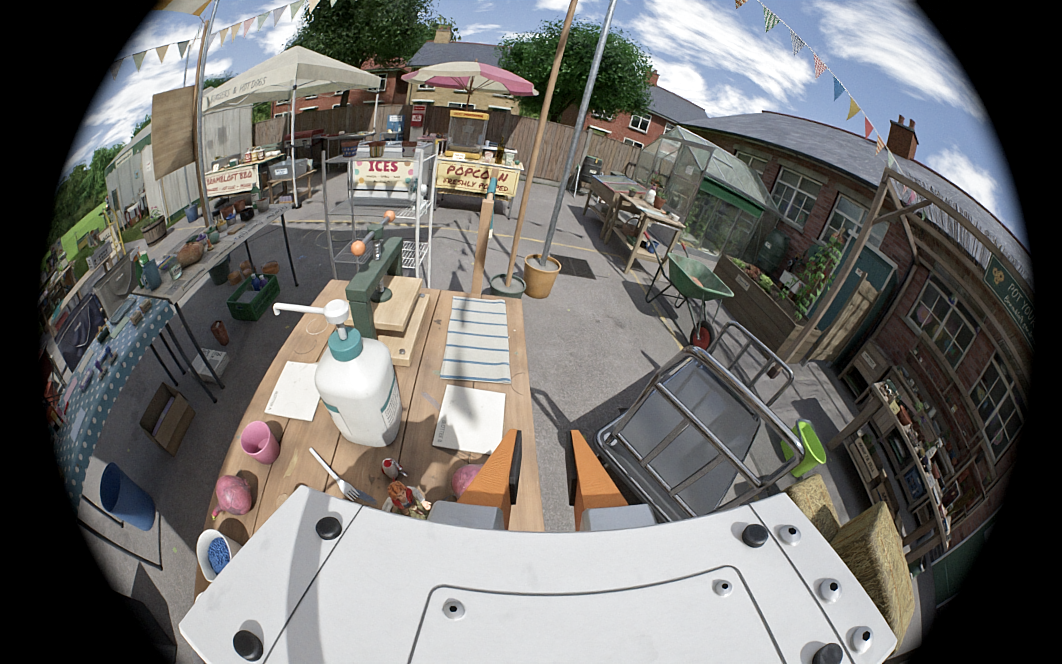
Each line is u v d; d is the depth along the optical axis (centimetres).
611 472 133.9
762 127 503.1
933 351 120.9
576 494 9.0
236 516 23.7
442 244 284.6
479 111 505.9
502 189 346.4
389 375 42.1
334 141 482.7
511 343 75.4
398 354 60.2
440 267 248.7
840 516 107.4
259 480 31.0
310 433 42.4
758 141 432.5
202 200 112.8
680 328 258.8
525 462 50.9
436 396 57.7
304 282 191.4
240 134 336.1
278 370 49.5
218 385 100.9
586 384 178.9
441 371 63.0
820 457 131.0
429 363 64.0
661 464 110.1
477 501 7.4
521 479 48.0
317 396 48.3
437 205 376.5
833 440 160.4
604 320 238.9
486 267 264.8
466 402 57.9
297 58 184.5
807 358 261.9
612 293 279.1
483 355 69.6
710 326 211.3
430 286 223.4
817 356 265.5
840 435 153.9
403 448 46.9
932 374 119.7
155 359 80.8
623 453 112.0
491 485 8.2
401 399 54.8
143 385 62.9
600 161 545.8
